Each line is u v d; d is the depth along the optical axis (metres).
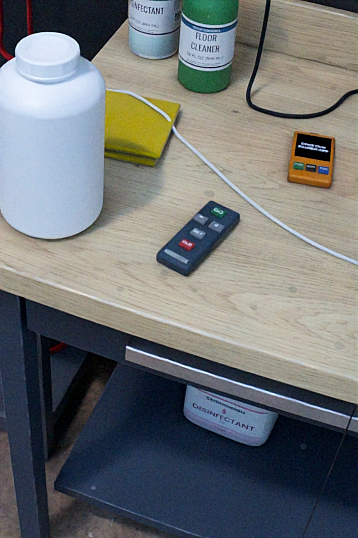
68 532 1.625
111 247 1.056
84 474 1.542
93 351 1.134
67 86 0.960
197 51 1.300
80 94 0.961
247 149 1.230
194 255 1.027
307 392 1.000
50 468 1.751
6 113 0.960
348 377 0.898
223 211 1.090
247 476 1.547
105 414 1.660
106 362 2.001
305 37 1.420
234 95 1.343
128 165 1.190
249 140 1.248
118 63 1.408
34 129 0.954
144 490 1.517
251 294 0.997
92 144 0.999
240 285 1.009
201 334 0.948
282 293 1.000
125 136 1.216
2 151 1.003
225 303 0.985
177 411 1.671
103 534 1.625
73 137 0.970
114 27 1.586
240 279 1.017
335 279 1.020
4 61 1.735
